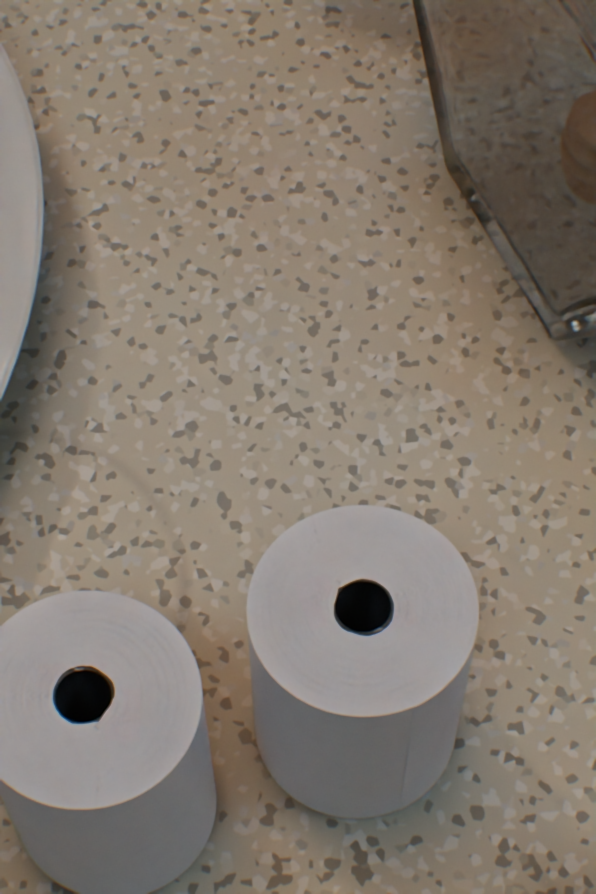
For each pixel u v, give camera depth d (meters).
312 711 0.328
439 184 0.452
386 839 0.373
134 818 0.326
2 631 0.332
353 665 0.328
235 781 0.379
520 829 0.373
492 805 0.376
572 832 0.373
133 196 0.451
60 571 0.402
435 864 0.370
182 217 0.448
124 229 0.446
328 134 0.460
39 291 0.438
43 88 0.468
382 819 0.375
